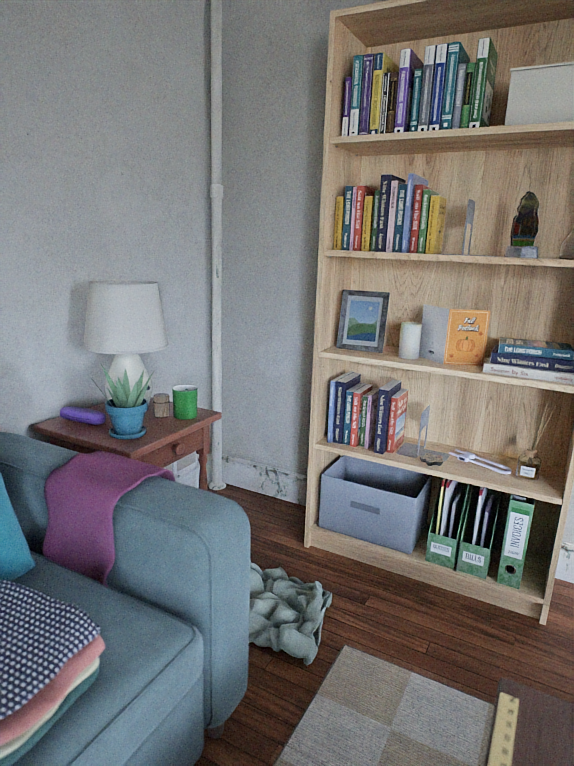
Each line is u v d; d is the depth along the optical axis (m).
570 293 1.650
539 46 1.547
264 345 2.275
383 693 1.368
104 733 0.778
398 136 1.539
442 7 1.459
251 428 2.407
